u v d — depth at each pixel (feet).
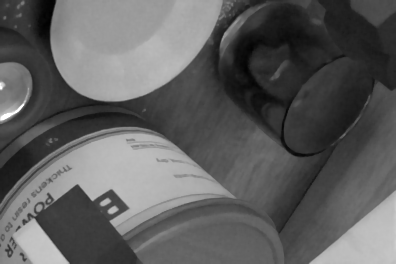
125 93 1.967
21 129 1.752
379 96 2.565
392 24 0.535
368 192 2.574
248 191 2.554
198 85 2.180
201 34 1.988
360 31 0.552
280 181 2.611
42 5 1.794
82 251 0.520
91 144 1.905
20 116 1.747
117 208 1.780
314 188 2.691
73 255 0.521
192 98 2.196
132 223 1.752
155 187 1.818
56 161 1.885
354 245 0.439
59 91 1.952
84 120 1.964
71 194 0.542
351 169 2.613
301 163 2.614
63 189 1.840
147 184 1.823
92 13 1.854
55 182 1.856
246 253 1.927
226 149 2.386
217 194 1.874
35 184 1.874
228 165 2.432
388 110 2.545
